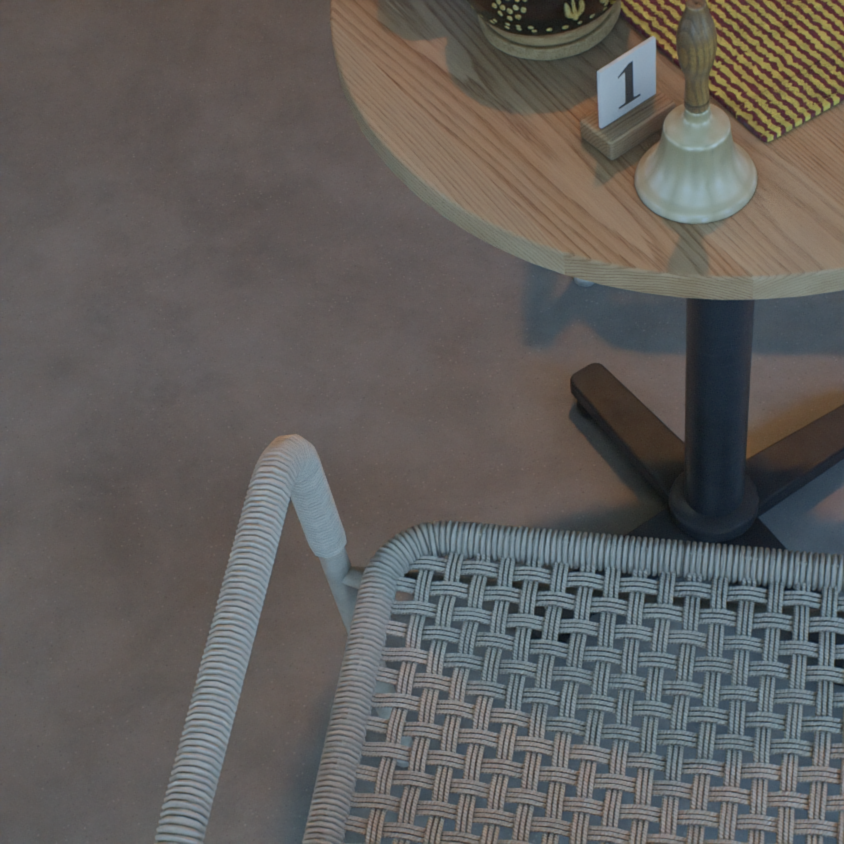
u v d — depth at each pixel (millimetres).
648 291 1356
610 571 1565
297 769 1980
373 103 1461
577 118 1432
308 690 2032
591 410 2161
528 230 1373
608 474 2156
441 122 1442
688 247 1350
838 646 1508
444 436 2207
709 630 1528
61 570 2147
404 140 1435
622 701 1507
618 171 1398
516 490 2155
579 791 1467
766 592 1542
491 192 1397
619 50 1470
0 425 2274
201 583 2121
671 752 1479
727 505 2015
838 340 2236
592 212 1377
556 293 2314
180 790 1229
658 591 1551
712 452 1942
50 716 2042
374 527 2143
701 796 1455
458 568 1576
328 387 2263
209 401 2267
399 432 2216
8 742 2028
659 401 2208
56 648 2089
